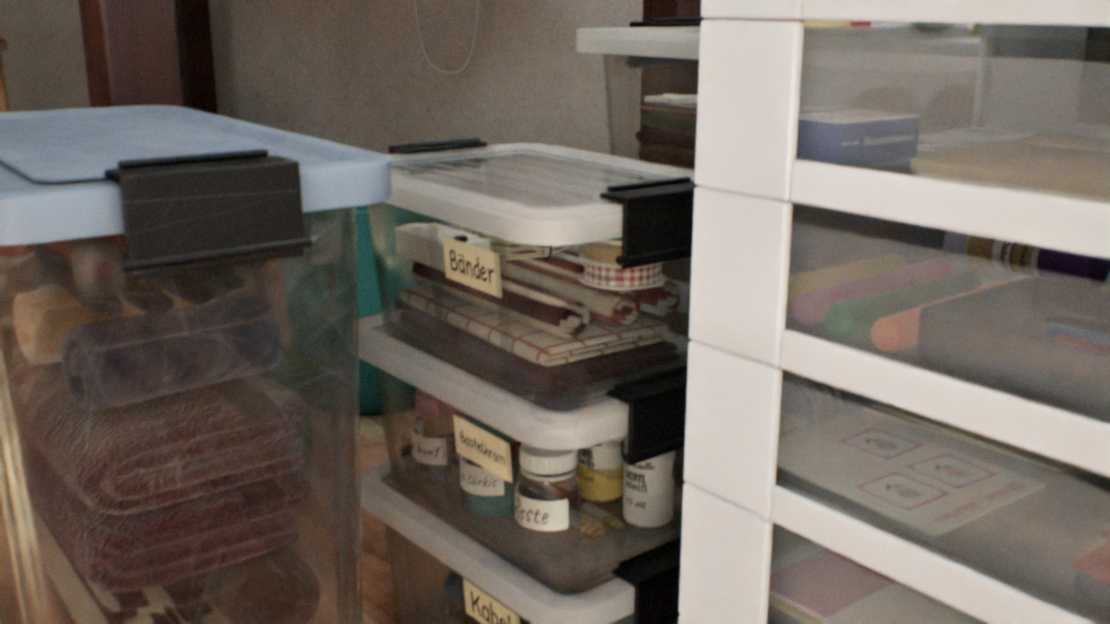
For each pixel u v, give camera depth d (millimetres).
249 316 598
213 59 2473
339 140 2068
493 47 1636
